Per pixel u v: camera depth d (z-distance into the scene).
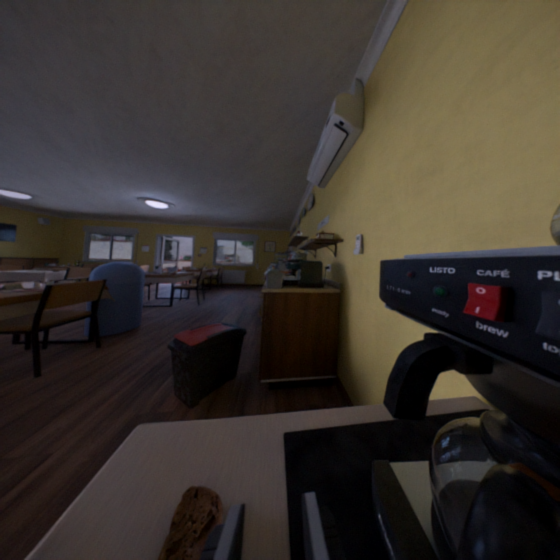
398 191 0.682
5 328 1.132
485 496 0.087
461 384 0.420
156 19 0.805
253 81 1.069
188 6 0.760
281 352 1.090
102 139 1.643
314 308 1.127
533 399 0.097
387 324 0.700
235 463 0.236
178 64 0.988
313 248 1.839
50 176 2.454
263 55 0.932
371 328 0.810
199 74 1.038
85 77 1.077
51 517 0.534
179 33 0.852
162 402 0.973
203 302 3.272
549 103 0.307
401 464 0.211
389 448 0.260
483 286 0.091
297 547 0.167
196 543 0.163
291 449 0.254
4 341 1.591
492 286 0.087
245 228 5.679
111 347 1.545
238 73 1.026
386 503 0.176
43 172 2.341
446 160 0.492
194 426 0.287
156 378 1.165
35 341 1.148
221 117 1.346
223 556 0.061
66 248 4.968
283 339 1.094
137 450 0.248
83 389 1.049
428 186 0.546
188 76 1.052
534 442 0.121
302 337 1.111
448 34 0.508
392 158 0.731
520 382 0.100
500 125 0.374
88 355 1.409
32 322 1.225
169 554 0.157
